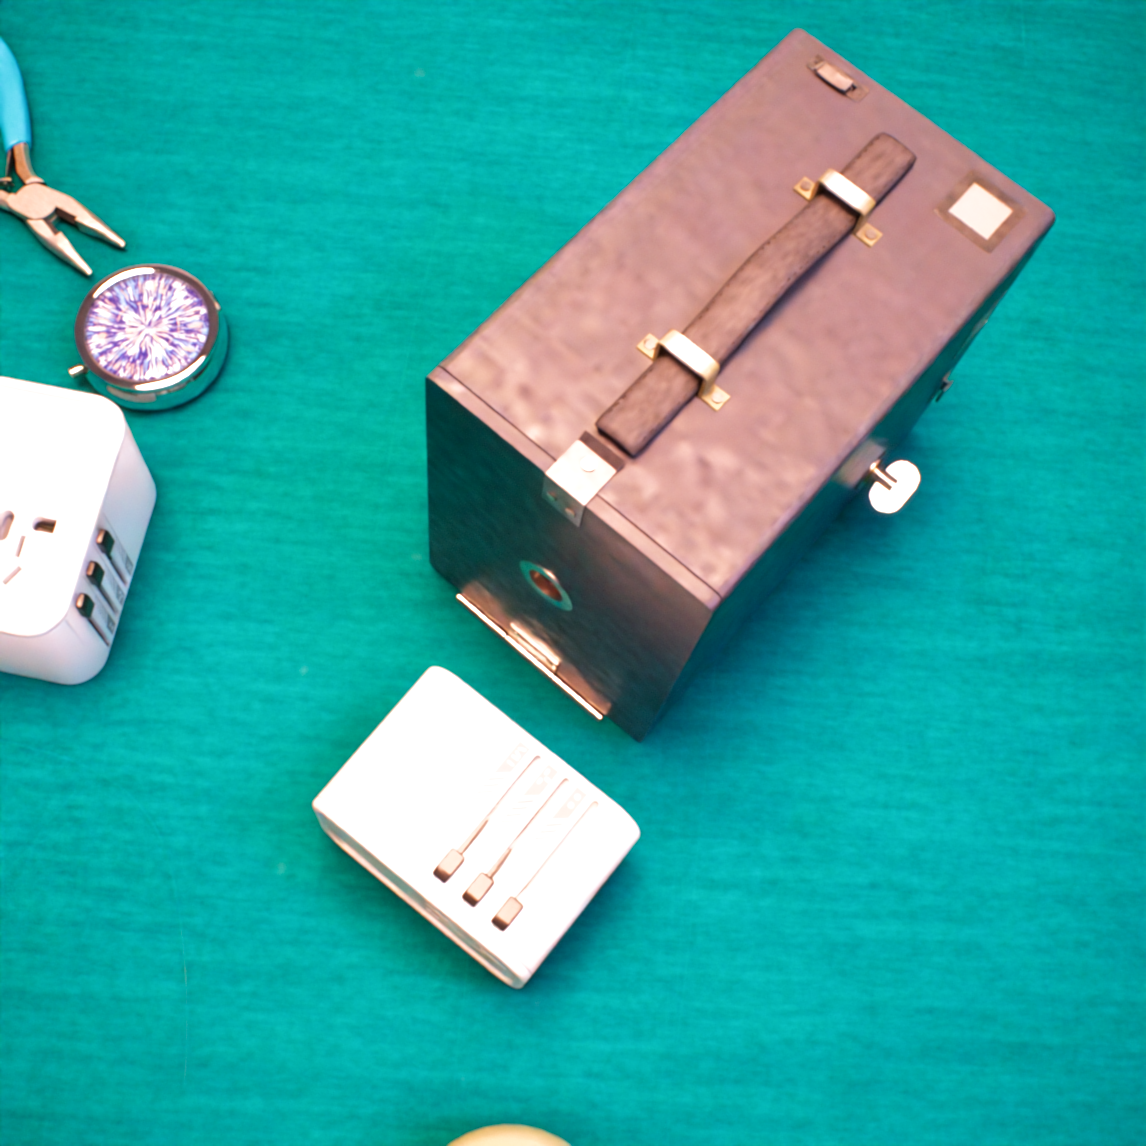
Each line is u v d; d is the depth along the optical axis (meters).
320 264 0.499
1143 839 0.449
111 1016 0.409
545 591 0.400
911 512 0.483
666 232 0.359
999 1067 0.422
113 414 0.417
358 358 0.488
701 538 0.331
